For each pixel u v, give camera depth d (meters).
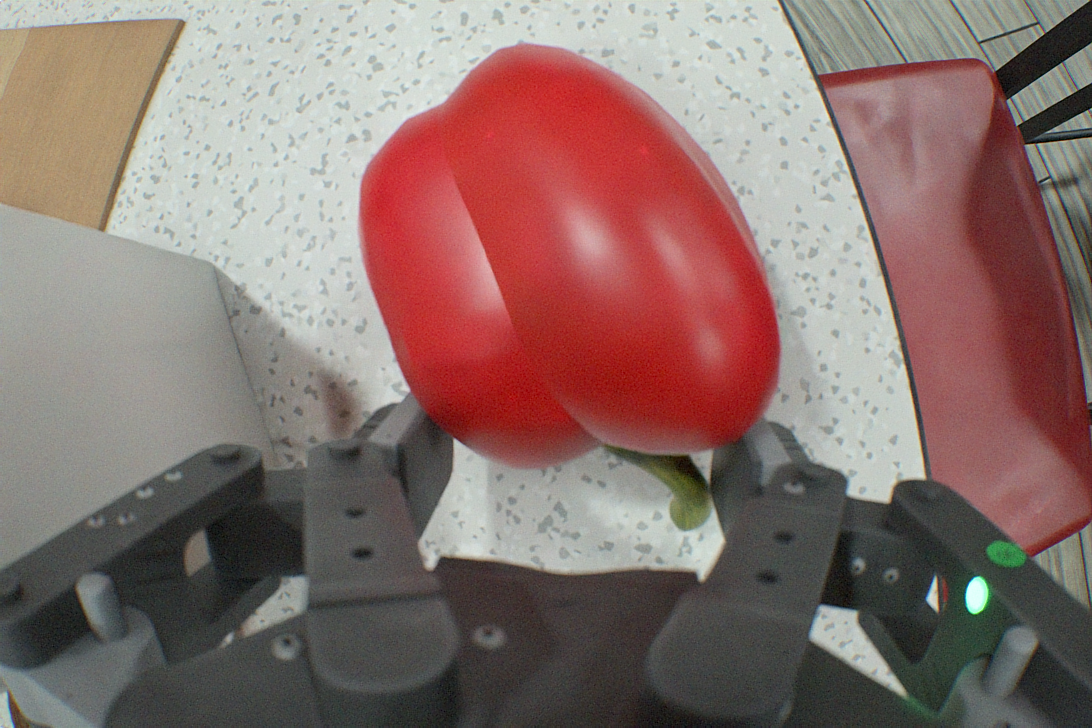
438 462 0.138
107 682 0.059
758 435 0.117
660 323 0.099
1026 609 0.058
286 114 0.189
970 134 0.401
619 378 0.102
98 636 0.065
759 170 0.167
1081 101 0.487
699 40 0.170
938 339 0.406
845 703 0.052
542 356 0.108
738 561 0.067
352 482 0.085
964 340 0.402
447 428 0.125
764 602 0.060
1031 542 0.386
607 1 0.174
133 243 0.153
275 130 0.190
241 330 0.190
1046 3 0.791
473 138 0.113
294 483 0.106
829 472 0.099
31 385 0.103
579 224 0.102
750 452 0.110
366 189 0.124
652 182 0.102
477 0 0.181
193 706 0.051
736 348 0.100
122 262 0.146
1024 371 0.392
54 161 0.202
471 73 0.120
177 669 0.056
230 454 0.100
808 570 0.065
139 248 0.155
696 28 0.170
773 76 0.167
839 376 0.163
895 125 0.412
